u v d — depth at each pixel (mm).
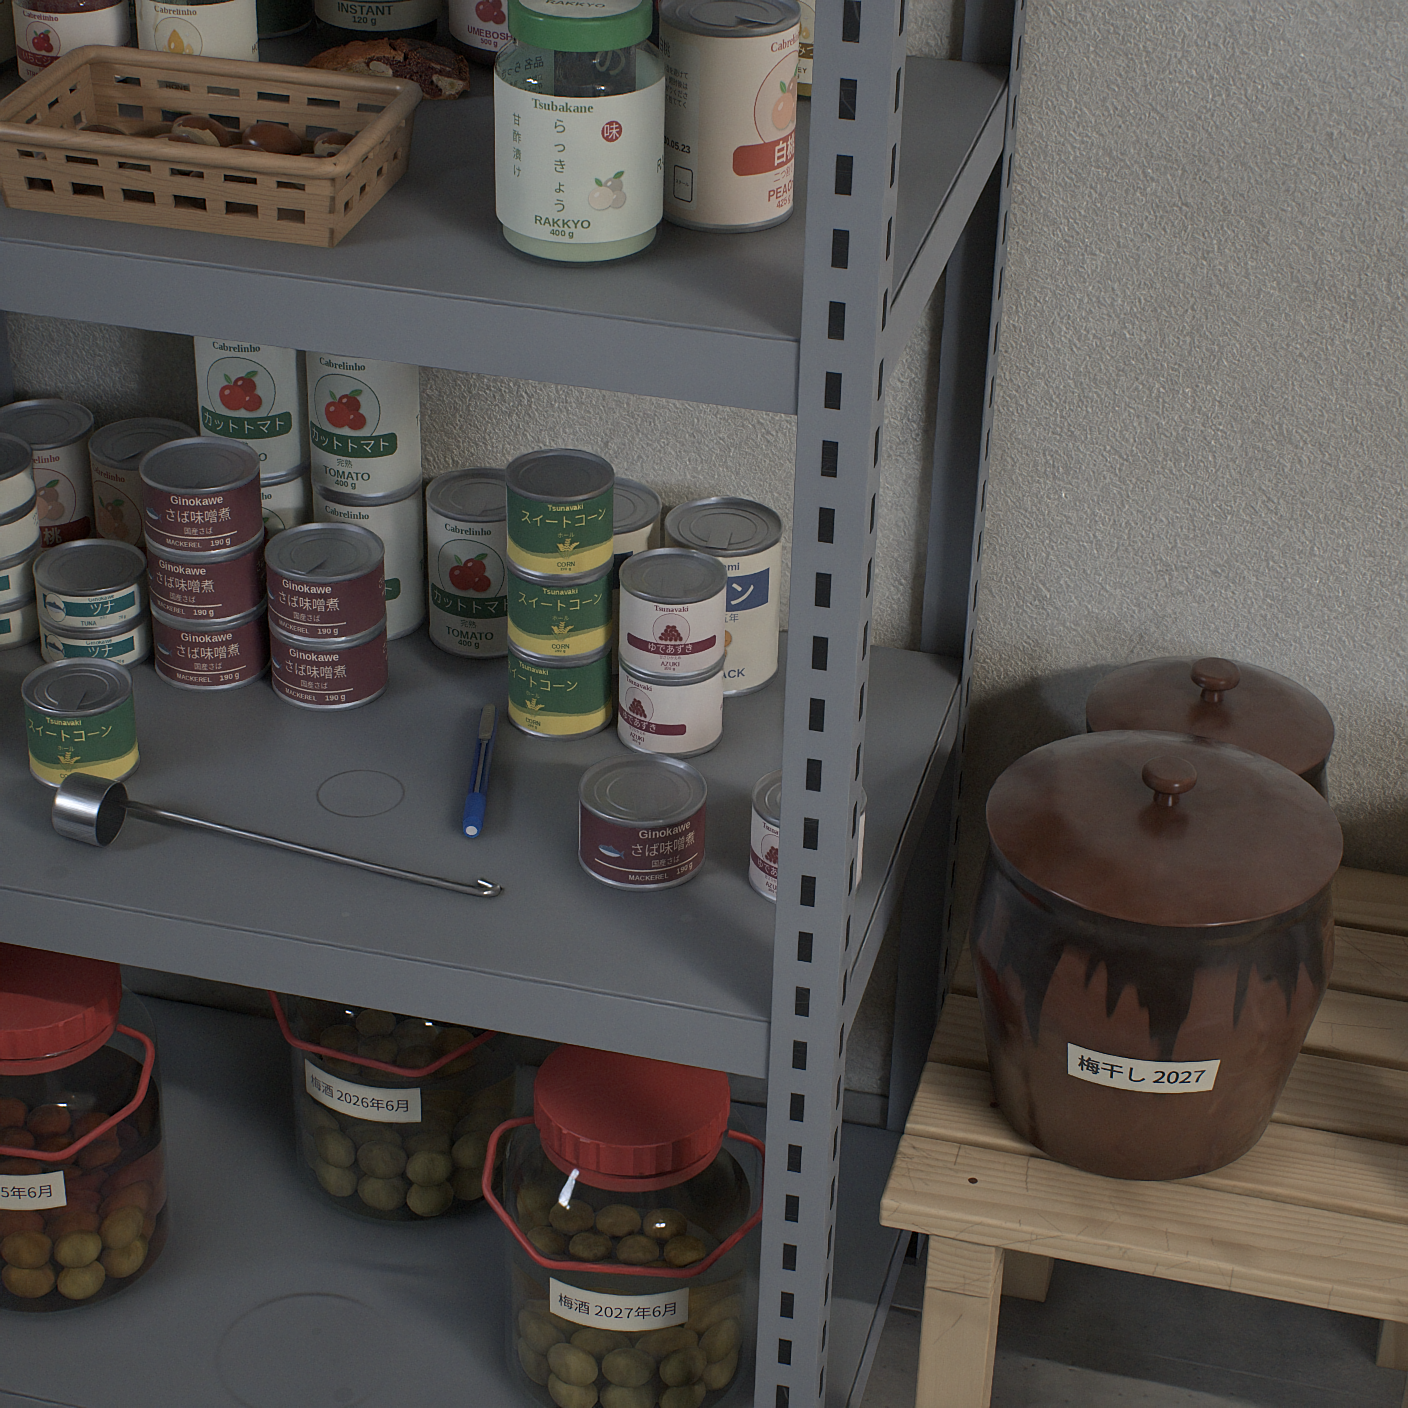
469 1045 2100
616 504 2028
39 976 2043
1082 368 1965
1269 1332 2264
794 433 2043
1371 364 1914
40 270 1588
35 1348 2076
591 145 1530
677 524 2005
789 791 1630
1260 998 1708
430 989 1767
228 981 1804
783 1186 1770
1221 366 1940
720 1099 1946
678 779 1846
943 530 2035
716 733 1966
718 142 1587
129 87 1701
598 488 1898
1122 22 1844
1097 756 1793
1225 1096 1746
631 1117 1928
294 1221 2195
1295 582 2003
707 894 1823
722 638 1935
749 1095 2336
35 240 1584
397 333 1553
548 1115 1928
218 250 1577
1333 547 1984
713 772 1942
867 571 1568
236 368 1997
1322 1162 1812
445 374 2089
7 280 1597
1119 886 1688
